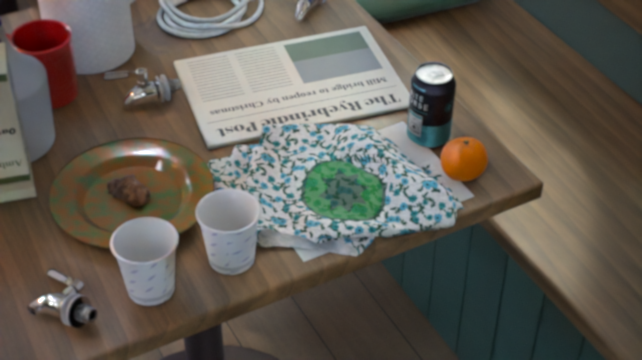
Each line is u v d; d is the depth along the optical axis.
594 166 1.849
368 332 2.164
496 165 1.405
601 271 1.667
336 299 2.229
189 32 1.617
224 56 1.569
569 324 1.711
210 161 1.394
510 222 1.747
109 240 1.276
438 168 1.399
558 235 1.725
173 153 1.393
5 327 1.199
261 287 1.245
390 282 2.265
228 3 1.686
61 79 1.461
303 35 1.622
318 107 1.481
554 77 2.037
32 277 1.255
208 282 1.251
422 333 2.163
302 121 1.459
